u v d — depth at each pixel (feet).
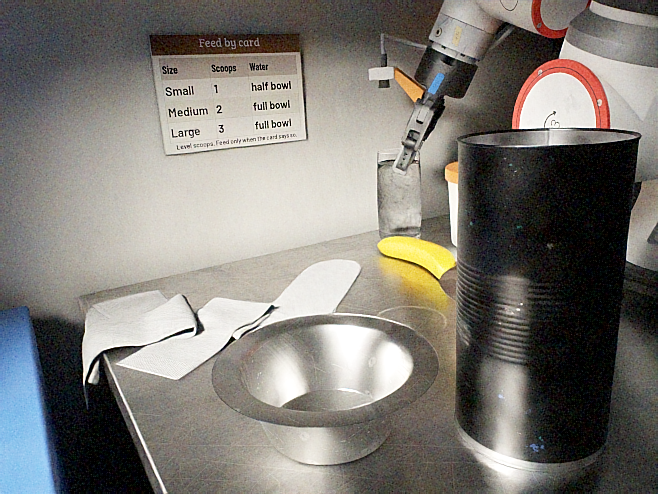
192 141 2.328
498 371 1.062
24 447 1.207
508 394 1.061
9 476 1.115
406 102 2.891
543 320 0.990
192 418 1.333
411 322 1.791
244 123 2.432
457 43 2.228
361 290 2.097
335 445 1.094
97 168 2.169
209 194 2.435
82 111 2.096
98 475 2.454
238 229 2.546
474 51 2.248
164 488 1.102
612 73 1.385
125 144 2.204
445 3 2.251
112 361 1.649
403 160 2.451
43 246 2.129
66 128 2.080
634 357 1.491
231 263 2.525
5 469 1.137
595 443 1.090
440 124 3.048
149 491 1.772
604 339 1.021
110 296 2.196
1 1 1.889
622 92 1.392
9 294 2.104
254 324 1.812
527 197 0.937
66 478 1.941
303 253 2.611
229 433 1.266
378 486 1.071
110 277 2.289
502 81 3.224
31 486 1.082
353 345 1.391
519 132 1.202
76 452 2.378
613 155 0.908
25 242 2.093
